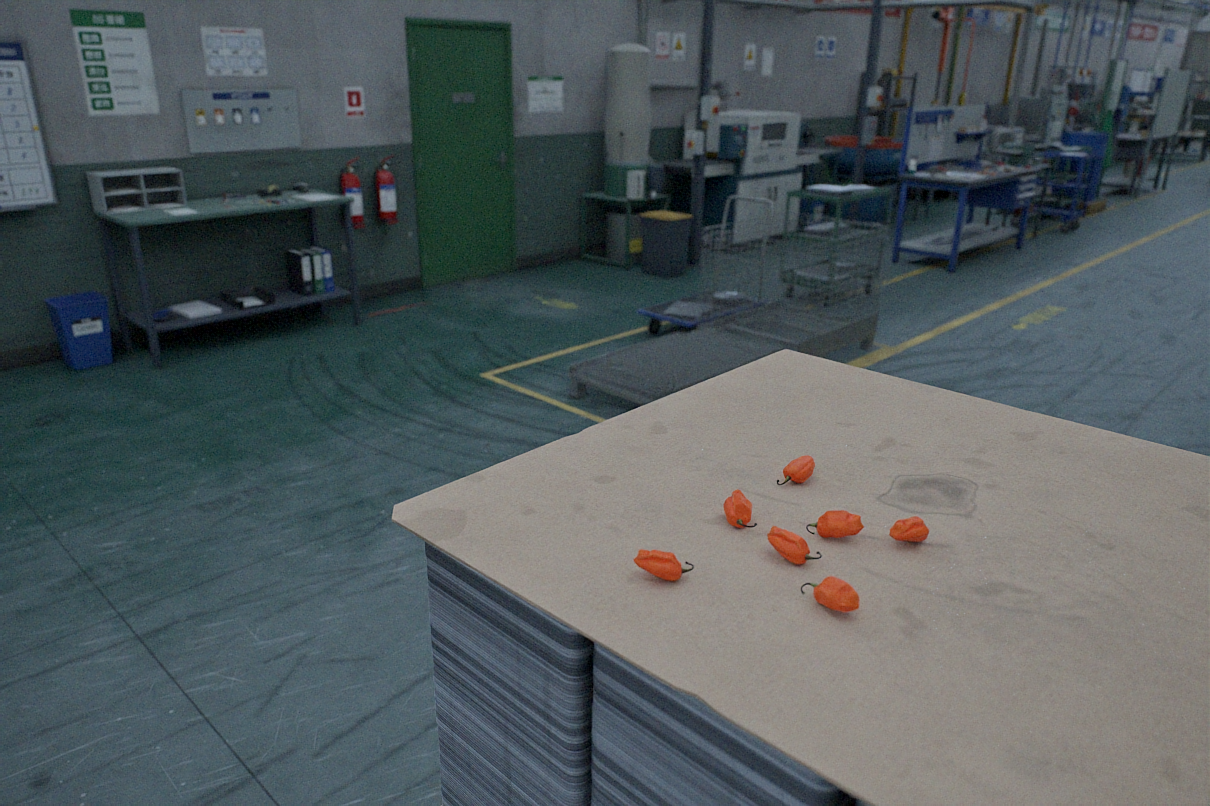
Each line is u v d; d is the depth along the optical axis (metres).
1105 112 11.980
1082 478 1.273
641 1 8.172
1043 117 14.506
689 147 7.927
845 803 0.781
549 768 1.061
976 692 0.835
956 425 1.455
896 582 1.011
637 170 8.111
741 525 1.105
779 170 9.158
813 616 0.946
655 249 7.905
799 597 0.980
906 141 8.254
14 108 5.057
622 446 1.358
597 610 0.952
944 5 9.059
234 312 5.808
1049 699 0.827
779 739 0.773
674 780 0.893
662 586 0.997
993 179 8.293
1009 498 1.211
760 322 6.136
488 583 1.053
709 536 1.103
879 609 0.960
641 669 0.866
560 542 1.085
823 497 1.207
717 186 8.847
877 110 11.554
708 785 0.858
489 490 1.214
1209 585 1.013
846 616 0.947
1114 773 0.741
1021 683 0.848
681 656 0.880
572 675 0.982
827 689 0.836
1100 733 0.785
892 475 1.275
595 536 1.100
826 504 1.188
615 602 0.966
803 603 0.969
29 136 5.145
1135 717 0.805
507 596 1.030
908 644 0.903
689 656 0.880
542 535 1.100
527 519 1.138
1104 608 0.967
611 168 8.144
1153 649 0.900
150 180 5.671
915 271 8.326
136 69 5.465
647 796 0.935
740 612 0.952
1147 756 0.760
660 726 0.888
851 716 0.802
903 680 0.850
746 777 0.815
